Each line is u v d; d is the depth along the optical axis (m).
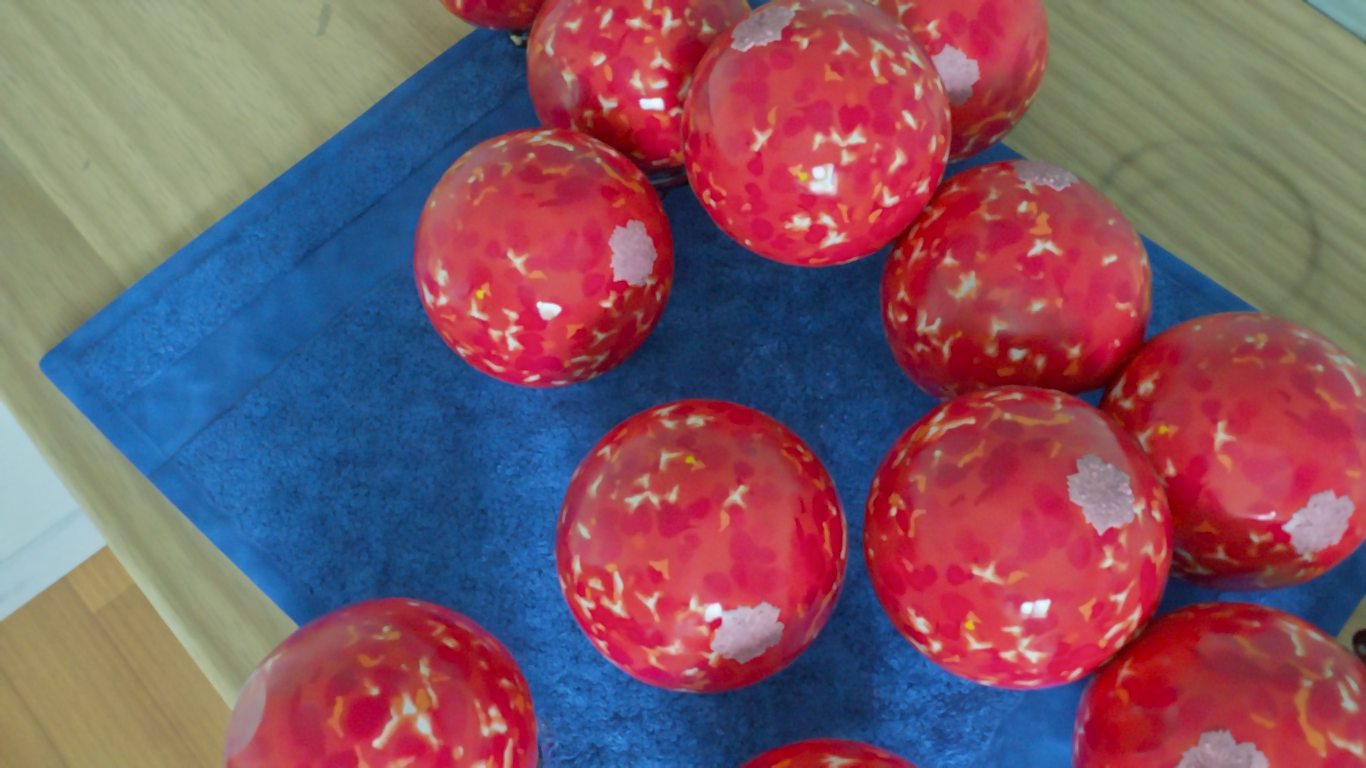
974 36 0.408
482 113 0.488
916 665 0.392
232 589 0.408
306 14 0.516
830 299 0.450
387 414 0.431
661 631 0.331
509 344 0.384
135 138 0.489
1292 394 0.343
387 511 0.415
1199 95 0.494
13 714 1.296
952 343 0.375
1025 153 0.483
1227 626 0.325
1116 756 0.321
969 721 0.384
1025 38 0.416
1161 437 0.354
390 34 0.511
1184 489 0.350
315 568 0.407
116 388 0.436
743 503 0.329
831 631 0.397
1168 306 0.447
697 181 0.388
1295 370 0.347
